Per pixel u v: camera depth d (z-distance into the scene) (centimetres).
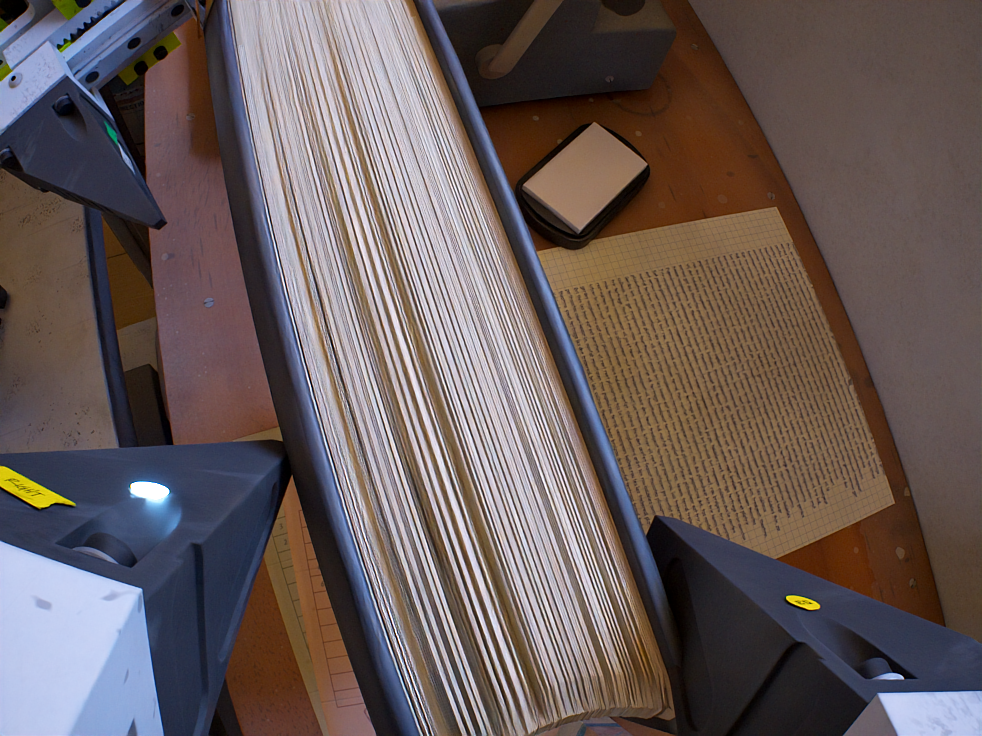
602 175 43.8
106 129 20.6
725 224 46.5
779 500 41.1
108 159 20.2
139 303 109.6
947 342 37.4
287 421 9.9
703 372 42.9
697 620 9.1
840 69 39.9
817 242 47.7
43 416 39.8
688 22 52.5
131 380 81.4
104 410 40.7
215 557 6.7
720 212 46.8
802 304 45.6
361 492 9.8
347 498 9.6
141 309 109.4
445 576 9.5
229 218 41.4
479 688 9.3
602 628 9.7
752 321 44.5
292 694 34.0
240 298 40.0
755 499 40.9
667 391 42.1
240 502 7.5
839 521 41.3
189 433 37.3
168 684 5.3
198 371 38.4
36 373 40.6
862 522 41.6
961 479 38.0
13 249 42.7
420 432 10.1
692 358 43.0
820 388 43.9
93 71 20.9
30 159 19.4
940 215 35.5
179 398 37.8
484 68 40.2
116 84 93.3
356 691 34.6
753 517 40.6
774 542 40.3
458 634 9.3
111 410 40.9
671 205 46.3
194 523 6.4
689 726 8.5
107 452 7.8
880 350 43.7
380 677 8.6
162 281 39.6
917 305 39.3
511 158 45.5
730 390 42.8
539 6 35.1
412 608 9.3
